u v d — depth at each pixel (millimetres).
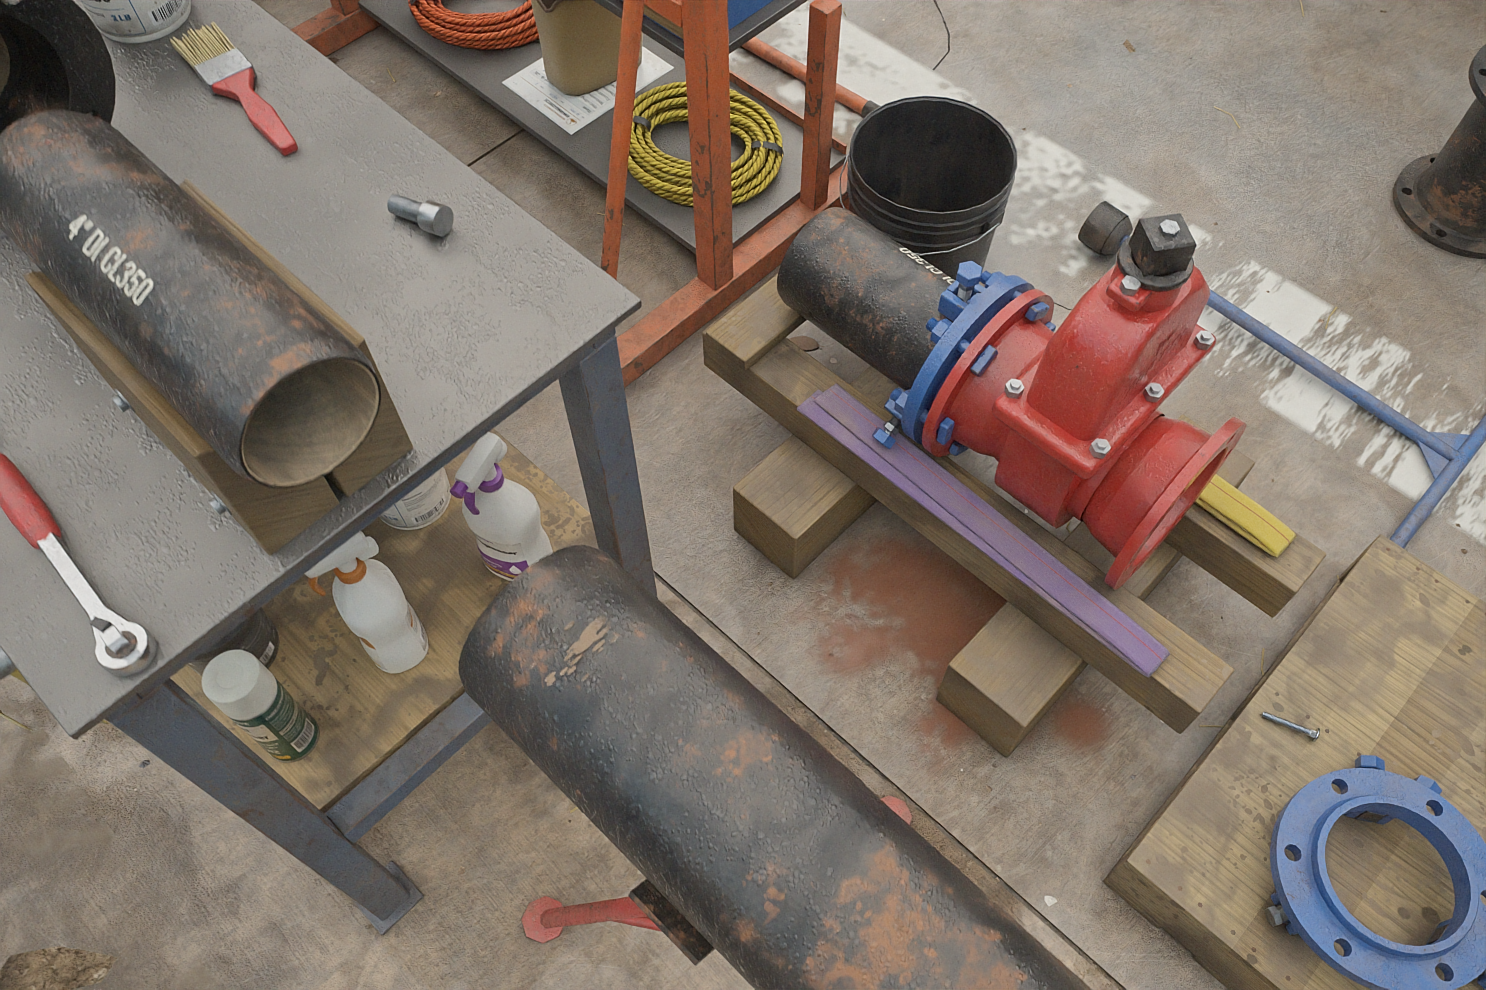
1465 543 1938
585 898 1644
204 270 814
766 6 1856
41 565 949
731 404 2088
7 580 942
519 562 1491
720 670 949
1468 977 1407
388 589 1362
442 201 1161
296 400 892
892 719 1780
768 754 890
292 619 1518
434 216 1110
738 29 1826
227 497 873
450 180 1176
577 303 1092
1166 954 1604
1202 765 1614
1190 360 1499
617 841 919
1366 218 2322
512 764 1745
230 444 779
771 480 1839
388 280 1107
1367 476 2006
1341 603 1743
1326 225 2312
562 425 2065
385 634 1383
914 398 1617
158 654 908
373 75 2549
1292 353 2101
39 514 953
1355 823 1572
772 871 843
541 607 948
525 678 935
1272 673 1685
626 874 1661
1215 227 2310
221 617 925
